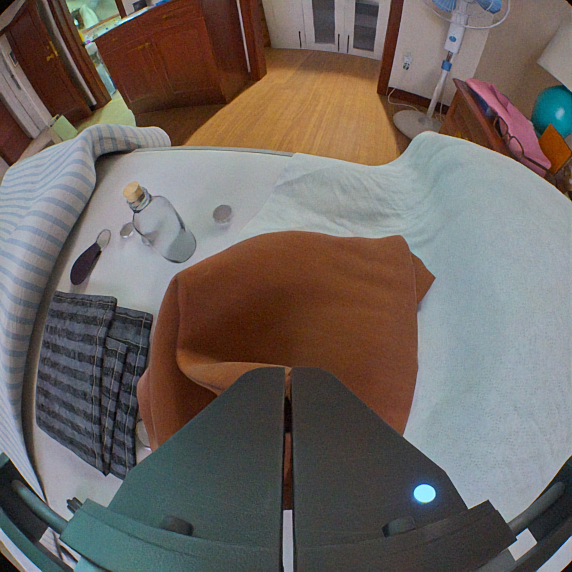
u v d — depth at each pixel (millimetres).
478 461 86
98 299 219
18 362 161
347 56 1577
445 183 187
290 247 163
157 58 878
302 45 1633
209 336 147
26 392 182
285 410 77
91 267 243
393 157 1002
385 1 879
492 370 106
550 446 58
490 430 90
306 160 275
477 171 156
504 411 88
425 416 140
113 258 245
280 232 173
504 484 65
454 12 360
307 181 257
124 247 249
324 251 169
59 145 301
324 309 154
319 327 152
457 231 164
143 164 294
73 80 1170
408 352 156
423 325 174
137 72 962
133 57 838
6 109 1030
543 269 102
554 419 64
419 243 205
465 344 135
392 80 1122
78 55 907
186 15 615
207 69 982
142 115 1341
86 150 234
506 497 59
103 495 143
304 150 1028
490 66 604
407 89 1142
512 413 84
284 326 155
